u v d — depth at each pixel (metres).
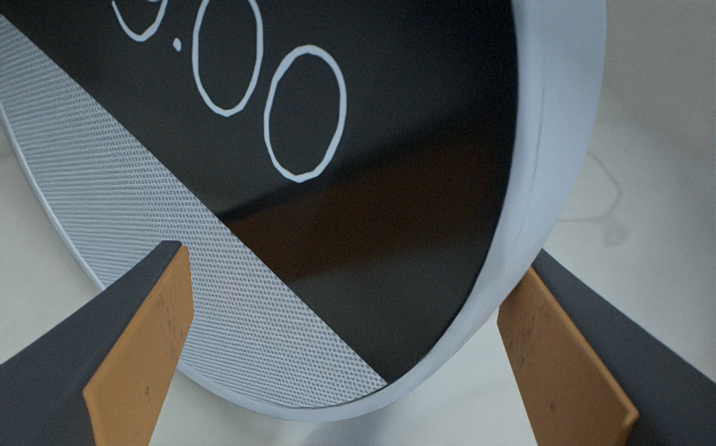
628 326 0.077
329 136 0.080
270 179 0.091
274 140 0.087
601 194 0.149
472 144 0.069
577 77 0.069
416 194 0.077
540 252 0.101
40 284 0.158
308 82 0.078
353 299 0.093
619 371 0.068
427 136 0.072
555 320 0.083
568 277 0.091
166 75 0.094
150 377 0.089
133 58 0.096
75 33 0.102
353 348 0.098
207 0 0.081
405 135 0.073
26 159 0.136
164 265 0.100
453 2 0.061
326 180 0.085
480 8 0.060
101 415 0.070
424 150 0.073
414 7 0.064
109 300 0.087
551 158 0.069
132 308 0.085
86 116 0.113
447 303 0.082
